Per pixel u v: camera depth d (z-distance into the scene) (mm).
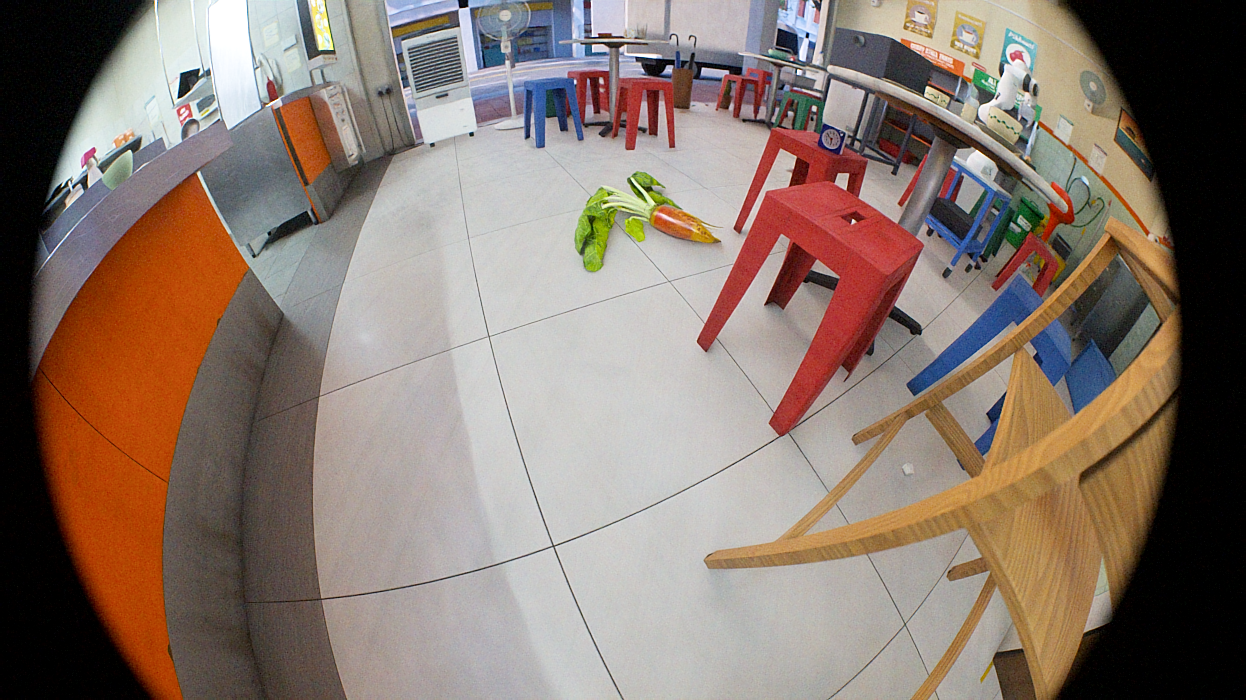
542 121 1910
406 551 547
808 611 455
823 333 535
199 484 388
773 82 2344
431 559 543
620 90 1818
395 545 552
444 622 461
